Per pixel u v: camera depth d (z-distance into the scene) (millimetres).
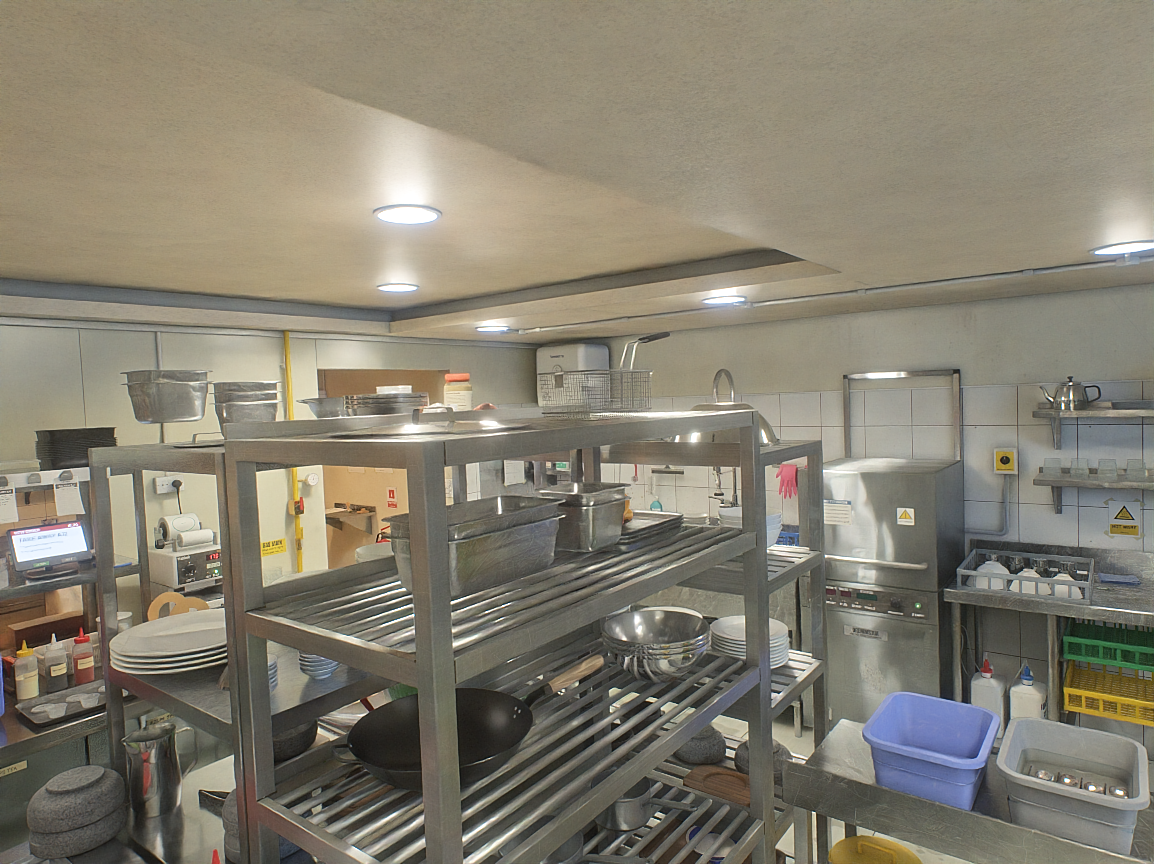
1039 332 3608
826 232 1958
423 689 1041
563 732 1605
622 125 1121
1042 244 2260
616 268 3243
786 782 1977
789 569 2141
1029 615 3708
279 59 865
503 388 5257
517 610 1327
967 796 1827
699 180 1429
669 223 2423
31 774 2421
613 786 1378
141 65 1178
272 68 887
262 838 1368
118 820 1705
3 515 2568
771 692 2138
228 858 1584
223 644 1694
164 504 3412
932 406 3924
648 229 2499
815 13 808
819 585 2365
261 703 1368
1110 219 1938
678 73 946
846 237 2034
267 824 1341
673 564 1580
